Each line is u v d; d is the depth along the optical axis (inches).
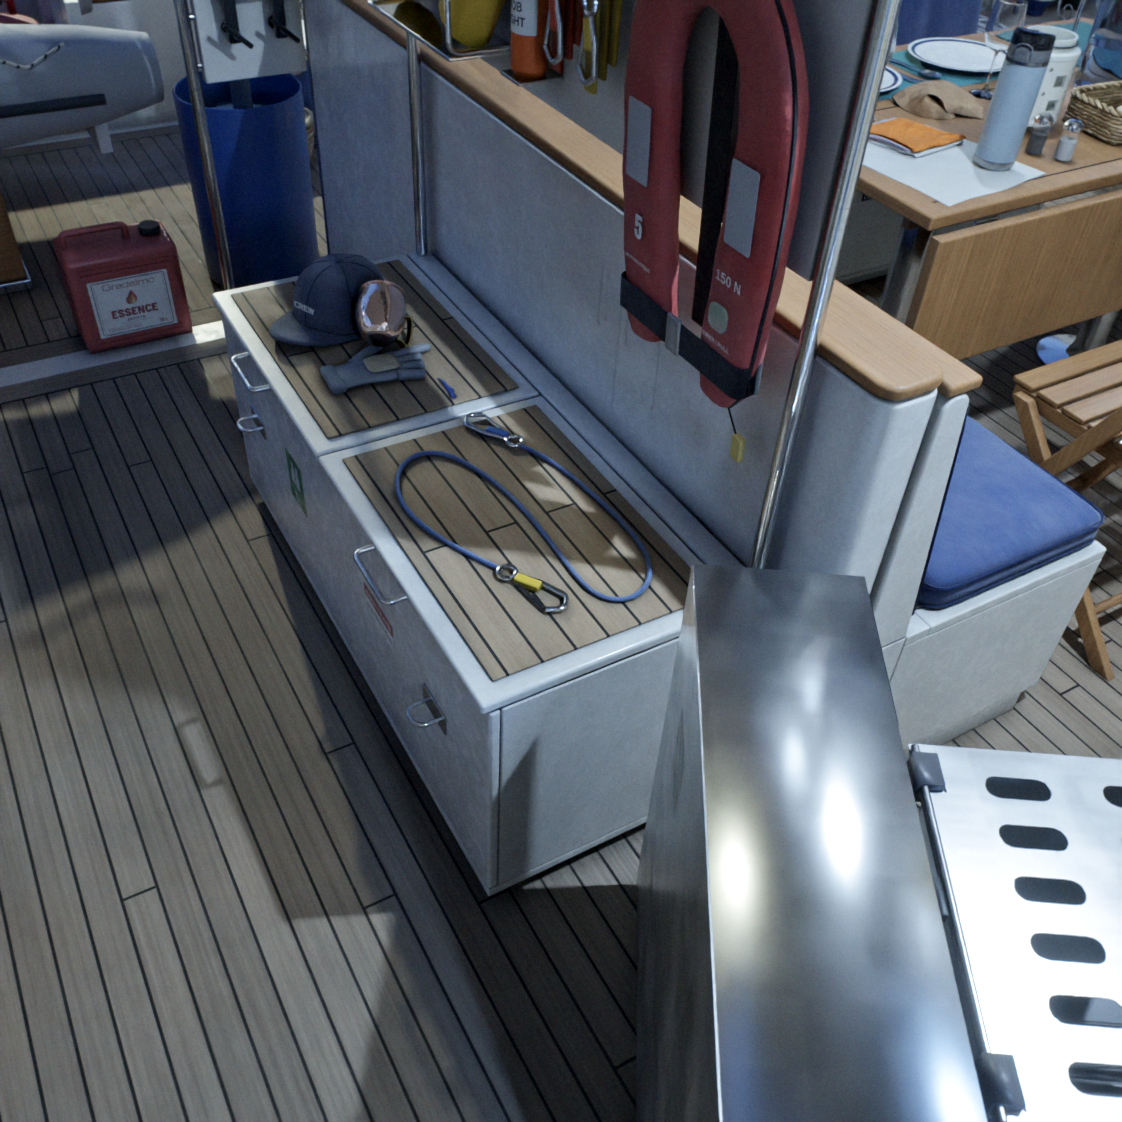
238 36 99.77
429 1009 62.61
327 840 70.66
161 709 78.14
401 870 69.26
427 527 63.48
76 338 114.83
